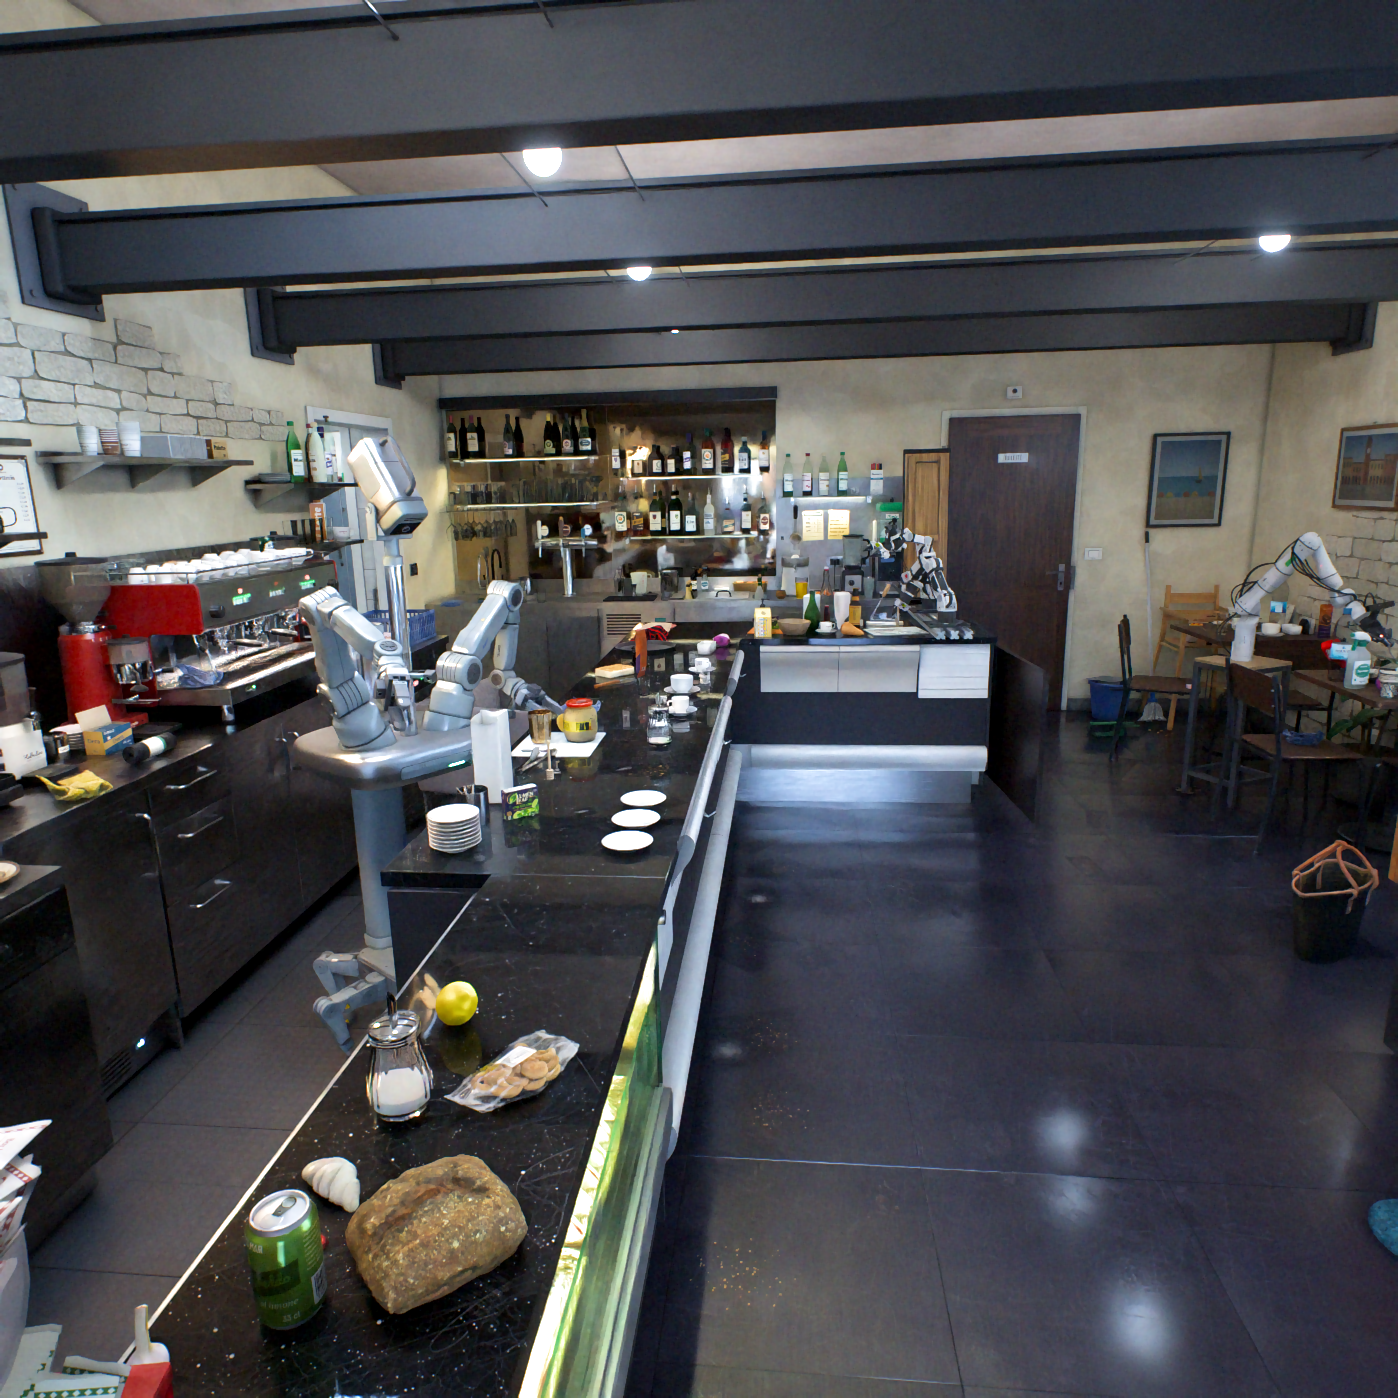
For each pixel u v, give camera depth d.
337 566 9.425
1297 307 5.378
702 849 3.446
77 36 1.941
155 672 3.279
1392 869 2.766
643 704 3.487
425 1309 0.943
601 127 1.927
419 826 4.961
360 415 5.676
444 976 1.584
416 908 2.014
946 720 4.920
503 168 5.290
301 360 5.014
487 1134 1.196
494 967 1.610
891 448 6.765
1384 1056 2.837
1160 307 4.234
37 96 1.988
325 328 4.594
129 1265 2.181
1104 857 4.347
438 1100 1.264
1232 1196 2.306
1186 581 6.762
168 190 3.941
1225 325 5.438
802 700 4.976
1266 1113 2.599
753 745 5.036
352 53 1.905
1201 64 1.758
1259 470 6.545
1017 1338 1.942
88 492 3.492
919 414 6.693
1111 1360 1.889
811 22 1.809
